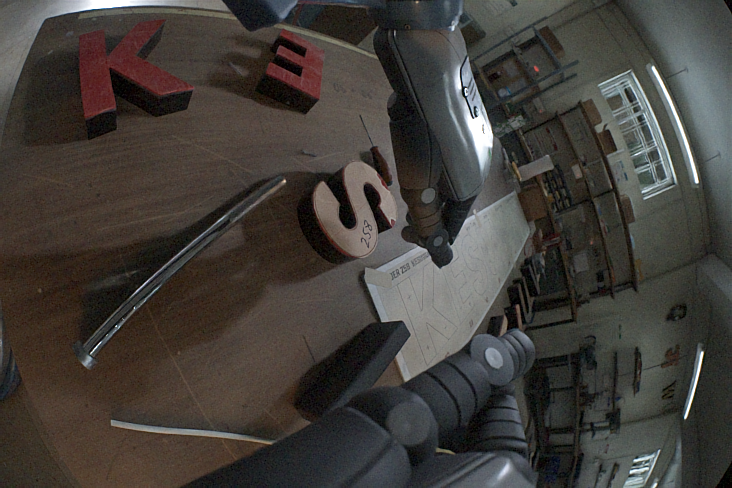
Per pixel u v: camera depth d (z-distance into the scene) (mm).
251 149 316
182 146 255
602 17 1373
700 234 1137
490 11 2350
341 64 517
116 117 188
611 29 1364
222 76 312
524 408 2676
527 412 2740
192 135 266
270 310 276
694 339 1150
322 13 1502
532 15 1968
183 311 216
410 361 382
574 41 1796
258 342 256
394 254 436
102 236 179
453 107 151
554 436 2789
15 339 86
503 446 56
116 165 199
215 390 210
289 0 70
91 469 93
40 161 134
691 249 1264
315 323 307
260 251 289
